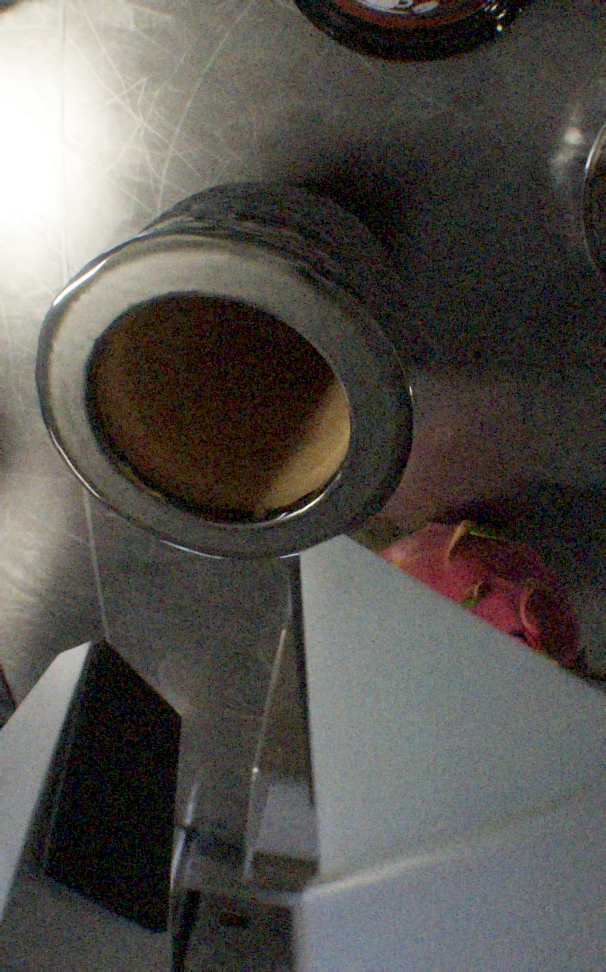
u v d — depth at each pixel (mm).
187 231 114
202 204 140
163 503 159
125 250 117
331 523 155
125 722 71
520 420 248
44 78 185
